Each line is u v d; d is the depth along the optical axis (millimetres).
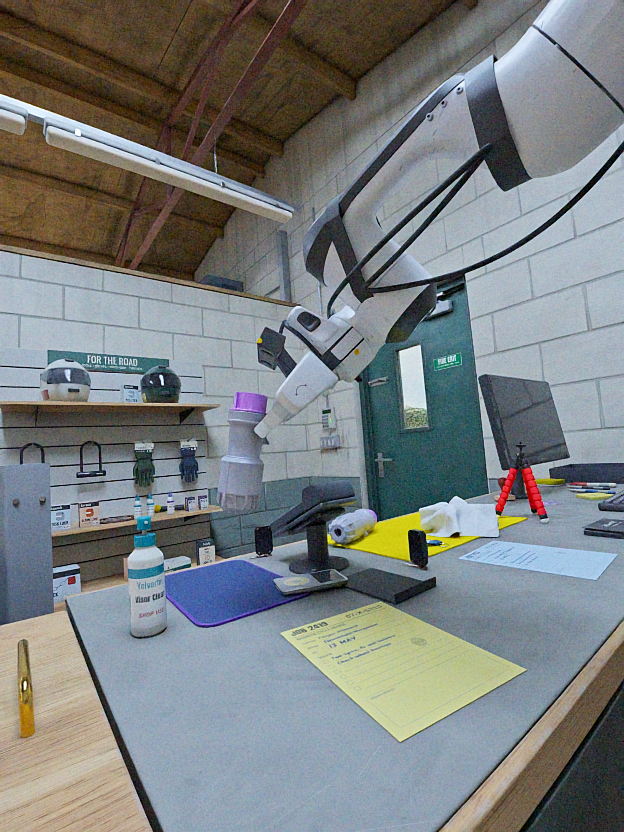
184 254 5129
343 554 772
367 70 2815
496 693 312
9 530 1083
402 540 834
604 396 1702
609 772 327
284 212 2690
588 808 294
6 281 2197
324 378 471
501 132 311
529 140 310
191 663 395
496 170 336
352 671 361
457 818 207
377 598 535
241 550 2912
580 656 353
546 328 1894
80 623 510
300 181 3511
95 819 218
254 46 2642
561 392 1843
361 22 2425
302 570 670
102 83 2984
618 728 348
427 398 2578
